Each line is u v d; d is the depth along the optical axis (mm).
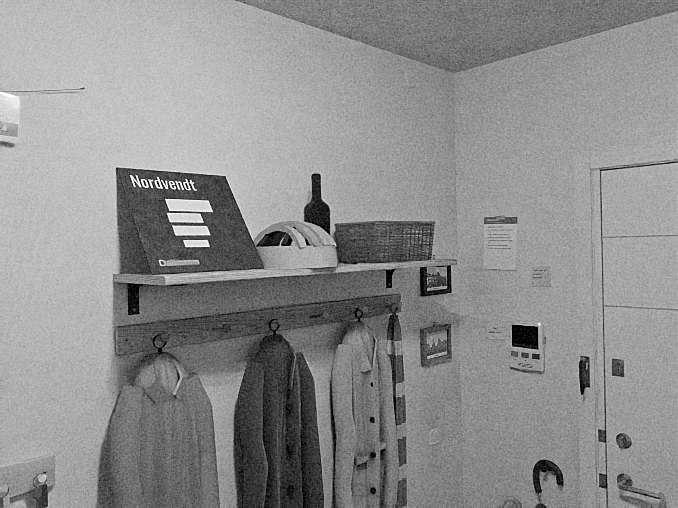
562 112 2096
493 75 2295
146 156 1471
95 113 1382
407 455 2192
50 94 1311
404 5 1728
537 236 2178
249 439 1561
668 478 1876
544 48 2139
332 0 1680
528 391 2220
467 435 2425
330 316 1895
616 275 1977
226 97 1641
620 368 1961
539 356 2156
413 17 1821
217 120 1619
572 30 1968
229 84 1648
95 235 1379
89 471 1364
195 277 1264
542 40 2059
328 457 1904
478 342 2375
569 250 2090
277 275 1423
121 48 1428
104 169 1396
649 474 1917
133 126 1448
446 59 2245
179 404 1420
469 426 2417
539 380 2186
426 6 1739
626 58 1933
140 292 1456
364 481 1910
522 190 2217
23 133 1271
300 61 1836
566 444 2116
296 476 1682
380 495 1975
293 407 1680
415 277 2236
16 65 1263
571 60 2068
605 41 1981
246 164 1687
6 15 1250
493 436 2335
